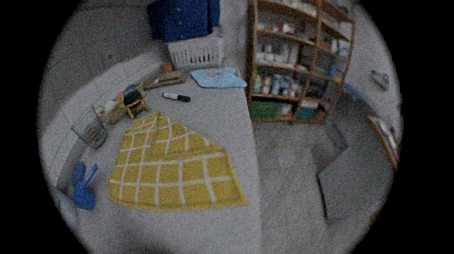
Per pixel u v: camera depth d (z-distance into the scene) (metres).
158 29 0.460
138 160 0.184
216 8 0.381
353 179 0.310
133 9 0.258
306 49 0.971
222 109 0.304
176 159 0.190
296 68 0.955
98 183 0.120
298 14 0.577
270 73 1.337
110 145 0.209
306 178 0.851
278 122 1.538
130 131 0.236
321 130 1.334
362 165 0.257
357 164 0.313
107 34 0.198
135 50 0.427
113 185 0.124
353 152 0.385
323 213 0.492
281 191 0.816
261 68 1.309
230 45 1.148
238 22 0.929
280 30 0.836
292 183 0.851
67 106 0.103
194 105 0.327
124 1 0.144
